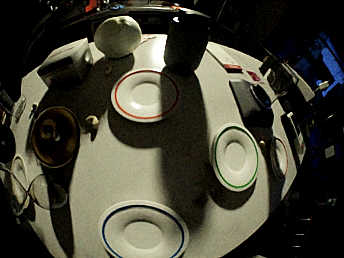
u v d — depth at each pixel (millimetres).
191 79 218
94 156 125
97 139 135
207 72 243
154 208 104
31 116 108
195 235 104
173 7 806
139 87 178
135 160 136
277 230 720
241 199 136
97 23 700
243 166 156
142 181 127
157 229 99
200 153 157
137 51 232
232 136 169
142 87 179
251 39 1668
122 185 120
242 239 100
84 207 92
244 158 162
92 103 155
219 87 228
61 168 103
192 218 116
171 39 148
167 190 128
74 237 60
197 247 94
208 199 131
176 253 78
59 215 69
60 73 121
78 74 144
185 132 166
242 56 388
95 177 115
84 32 708
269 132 213
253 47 1487
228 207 128
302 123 353
